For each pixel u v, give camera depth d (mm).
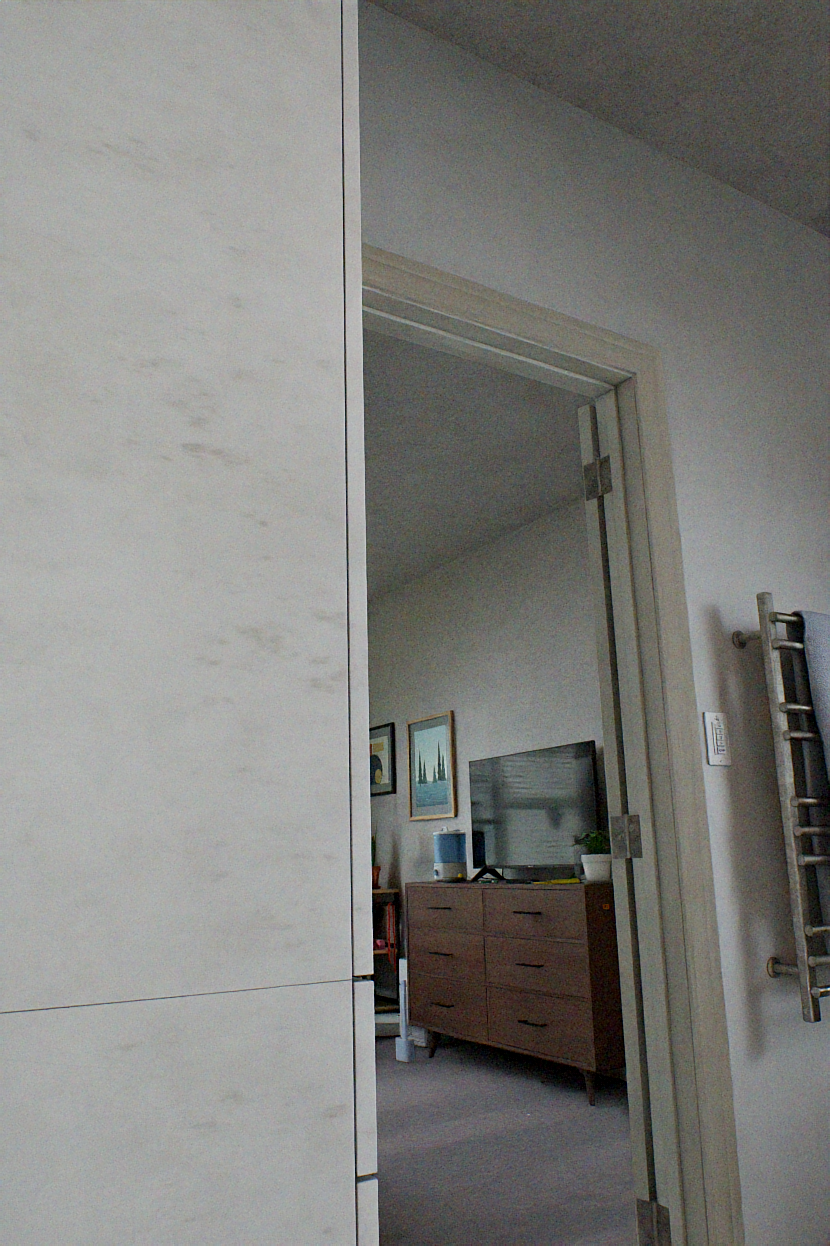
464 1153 3136
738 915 1930
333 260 846
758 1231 1778
